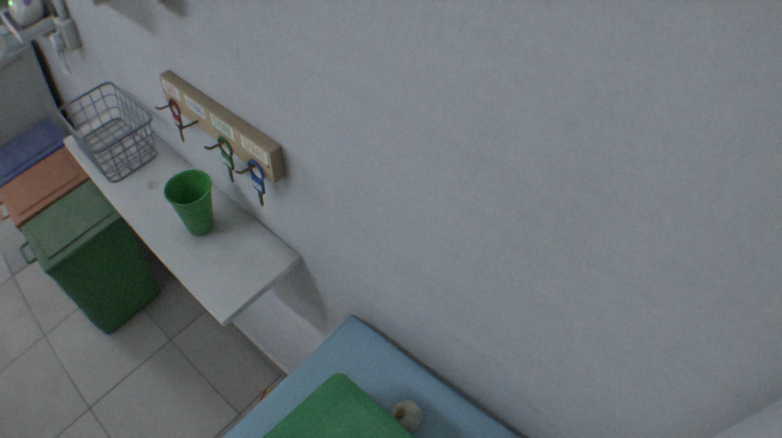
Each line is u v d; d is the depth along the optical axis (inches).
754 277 11.06
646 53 10.11
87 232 50.04
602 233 14.15
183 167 35.81
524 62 12.61
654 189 12.04
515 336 20.48
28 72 58.48
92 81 45.44
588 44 11.02
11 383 52.77
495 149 15.20
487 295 20.10
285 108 22.08
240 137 25.12
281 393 25.47
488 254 18.49
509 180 15.57
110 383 56.02
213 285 28.92
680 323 13.81
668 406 16.25
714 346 13.26
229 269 29.86
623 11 9.90
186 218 29.31
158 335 62.00
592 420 20.27
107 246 52.68
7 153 57.61
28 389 52.83
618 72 10.91
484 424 25.15
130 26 29.56
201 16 22.37
